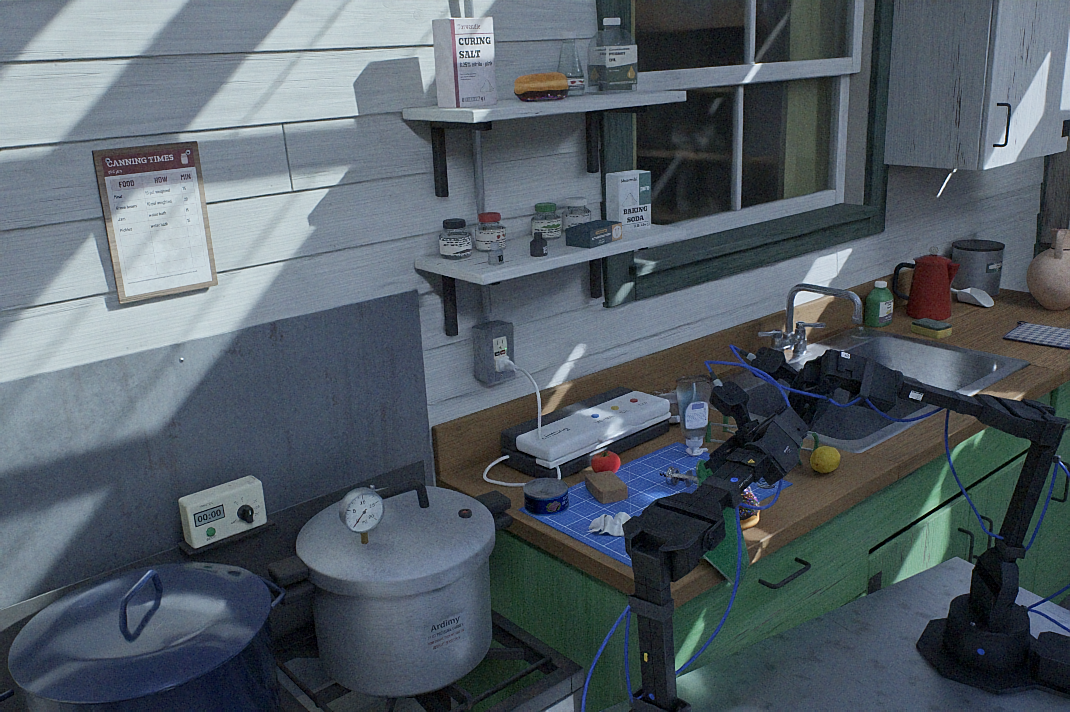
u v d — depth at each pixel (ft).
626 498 6.103
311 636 5.720
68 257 4.814
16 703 4.840
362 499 4.892
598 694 5.795
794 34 9.021
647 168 16.684
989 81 8.509
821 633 5.690
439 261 5.993
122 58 4.799
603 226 6.263
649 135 16.476
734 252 8.196
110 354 5.034
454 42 5.508
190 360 5.282
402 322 6.139
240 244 5.377
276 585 4.881
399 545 4.948
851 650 5.522
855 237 9.375
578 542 5.631
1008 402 5.058
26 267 4.698
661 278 7.660
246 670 4.273
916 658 5.427
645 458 6.701
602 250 6.196
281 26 5.275
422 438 6.433
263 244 5.464
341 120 5.639
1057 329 9.039
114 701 3.906
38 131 4.603
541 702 5.208
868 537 6.565
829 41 9.455
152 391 5.180
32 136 4.589
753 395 8.003
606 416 6.757
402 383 6.236
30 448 4.836
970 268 10.332
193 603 4.420
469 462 6.689
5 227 4.592
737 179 8.503
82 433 4.986
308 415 5.833
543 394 7.019
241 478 5.371
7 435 4.753
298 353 5.703
